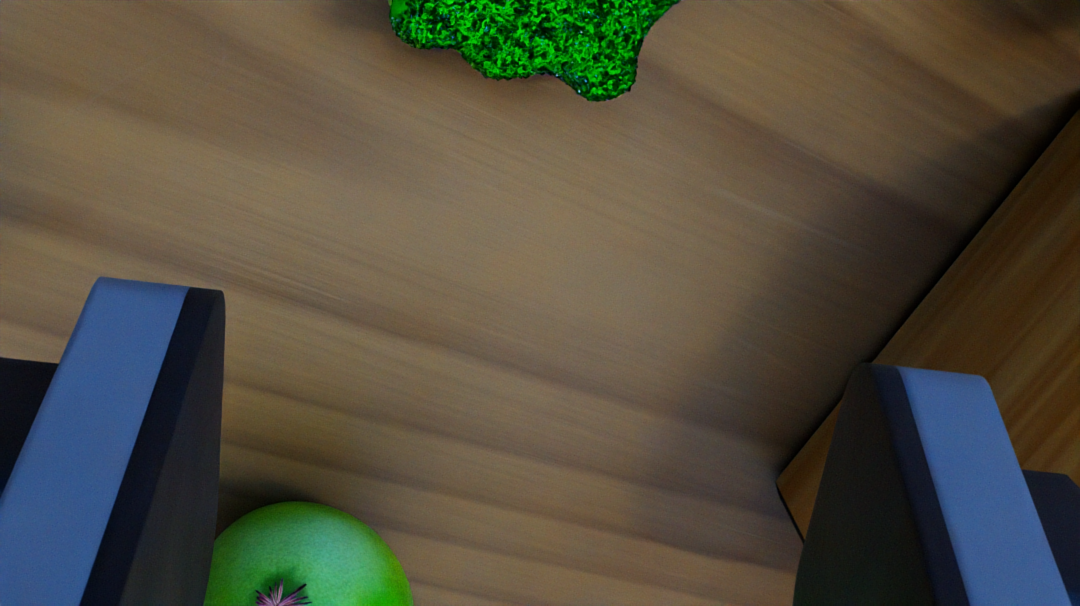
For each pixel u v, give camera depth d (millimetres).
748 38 191
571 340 213
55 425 84
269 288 195
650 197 202
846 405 103
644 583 248
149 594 83
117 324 92
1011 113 209
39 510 79
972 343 214
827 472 106
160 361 90
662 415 226
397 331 204
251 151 183
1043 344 205
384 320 203
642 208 203
